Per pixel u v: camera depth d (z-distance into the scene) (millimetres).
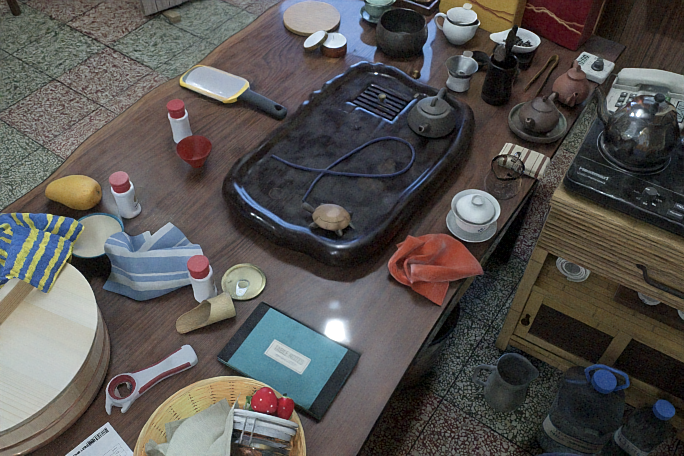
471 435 1786
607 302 1649
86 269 1200
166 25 3034
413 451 1755
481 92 1535
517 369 1827
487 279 2125
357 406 1035
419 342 1112
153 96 1523
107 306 1149
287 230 1194
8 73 2786
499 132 1460
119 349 1095
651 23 2408
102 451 982
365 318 1141
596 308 1637
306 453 986
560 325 1750
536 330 1822
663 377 1699
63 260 1059
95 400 1036
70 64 2832
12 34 2970
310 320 1137
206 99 1519
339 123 1405
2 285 1010
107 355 1067
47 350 969
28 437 940
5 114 2615
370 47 1661
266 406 890
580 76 1472
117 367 1073
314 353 1081
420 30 1586
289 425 895
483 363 1928
